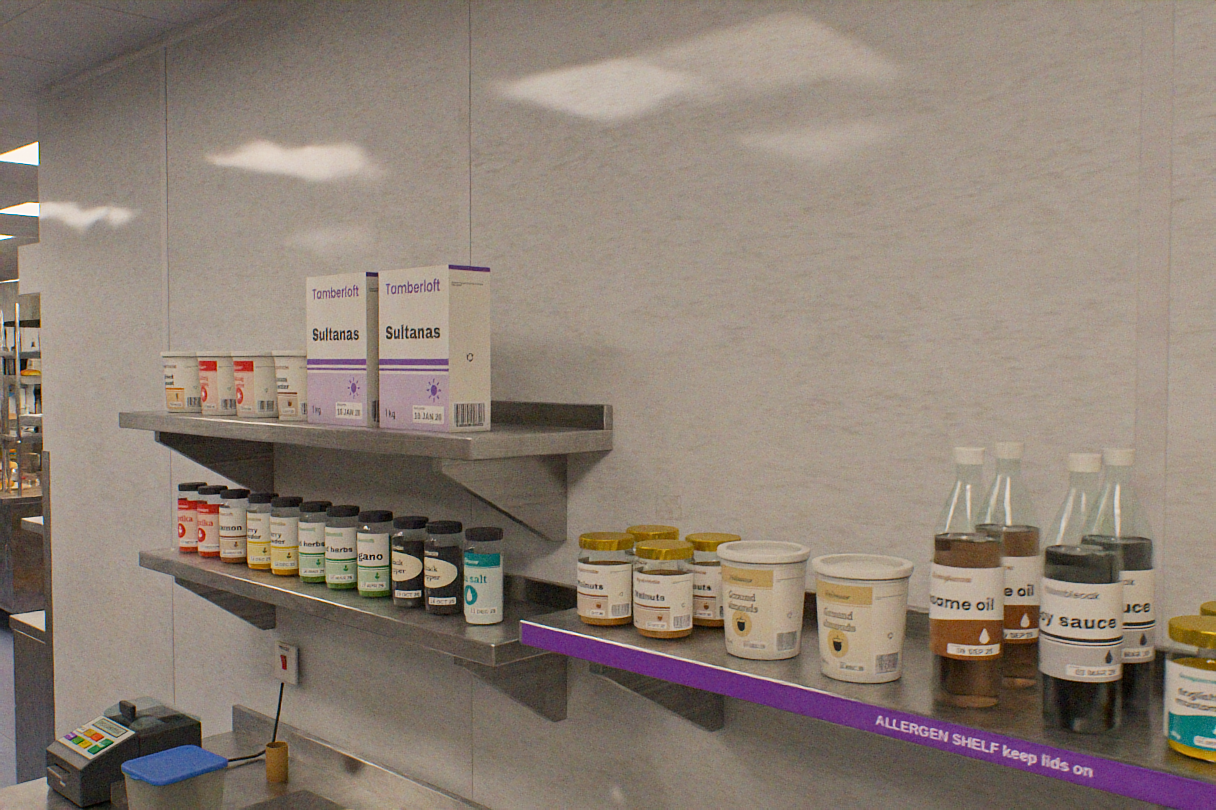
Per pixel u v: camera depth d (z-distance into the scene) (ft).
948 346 4.792
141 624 10.212
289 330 8.359
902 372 4.943
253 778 7.876
